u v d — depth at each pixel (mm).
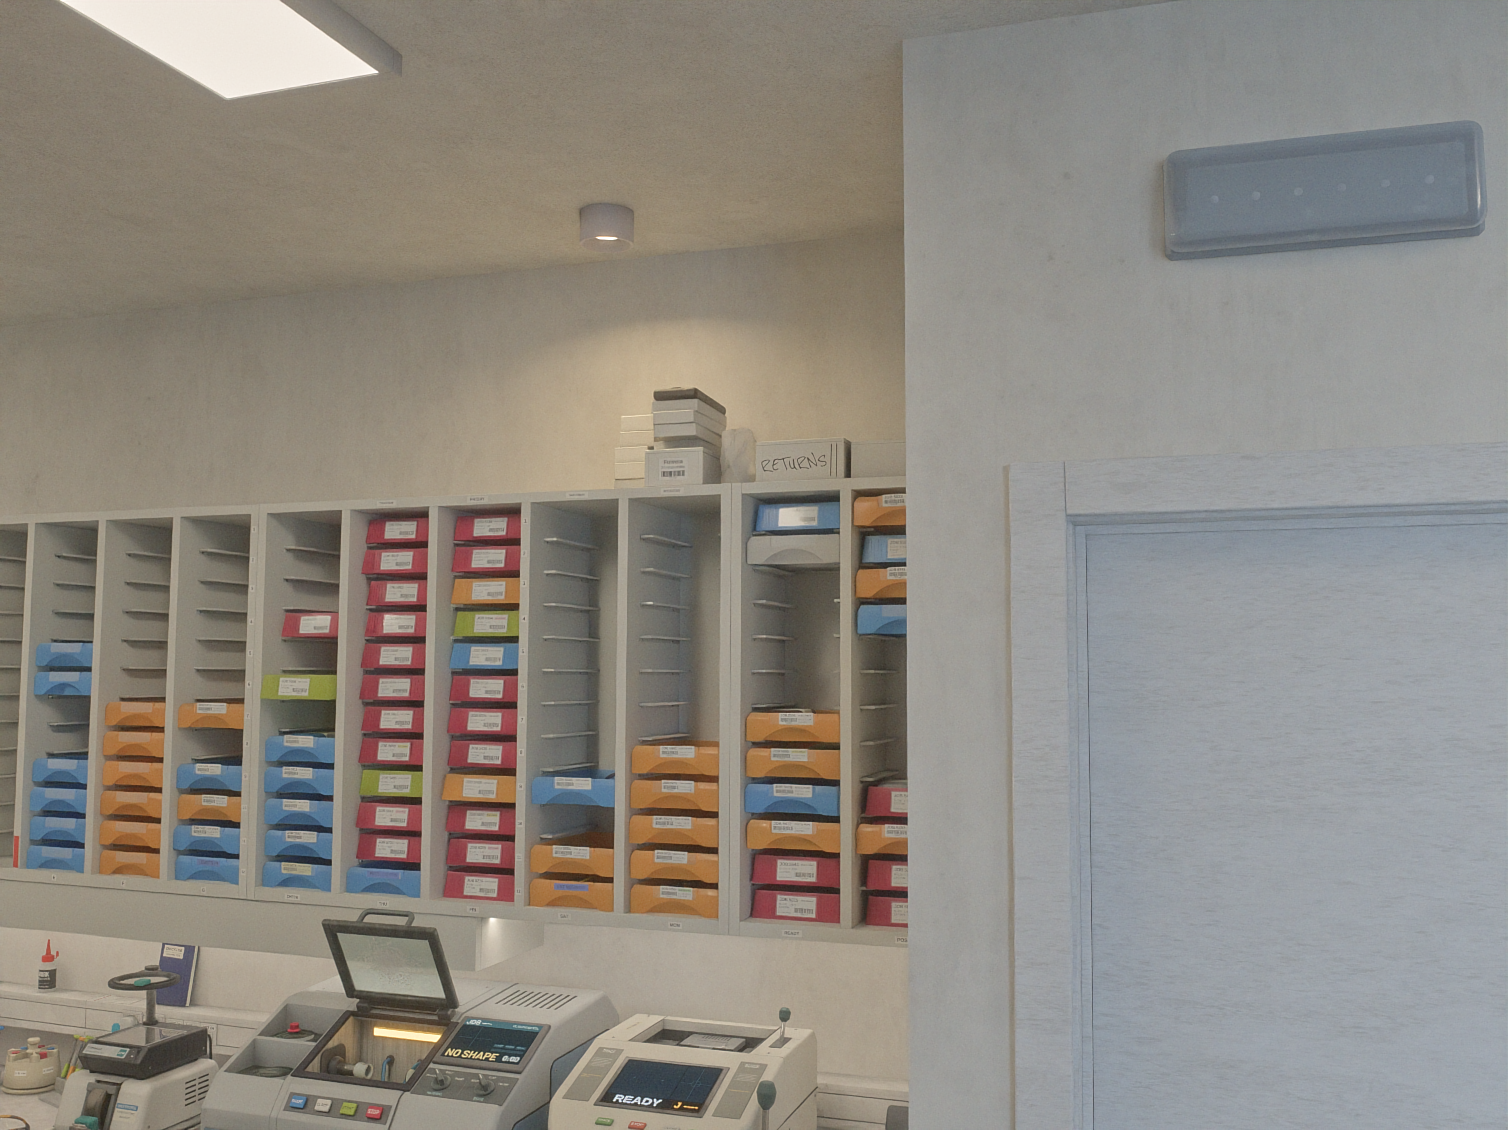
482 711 2533
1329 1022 1588
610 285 2779
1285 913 1615
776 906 2317
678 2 1705
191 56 1784
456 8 1721
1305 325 1608
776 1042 2271
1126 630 1703
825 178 2315
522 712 2453
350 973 2425
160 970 2690
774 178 2316
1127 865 1678
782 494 2362
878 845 2238
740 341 2675
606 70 1900
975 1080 1657
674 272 2735
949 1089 1666
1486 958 1541
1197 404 1641
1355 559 1623
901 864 2253
